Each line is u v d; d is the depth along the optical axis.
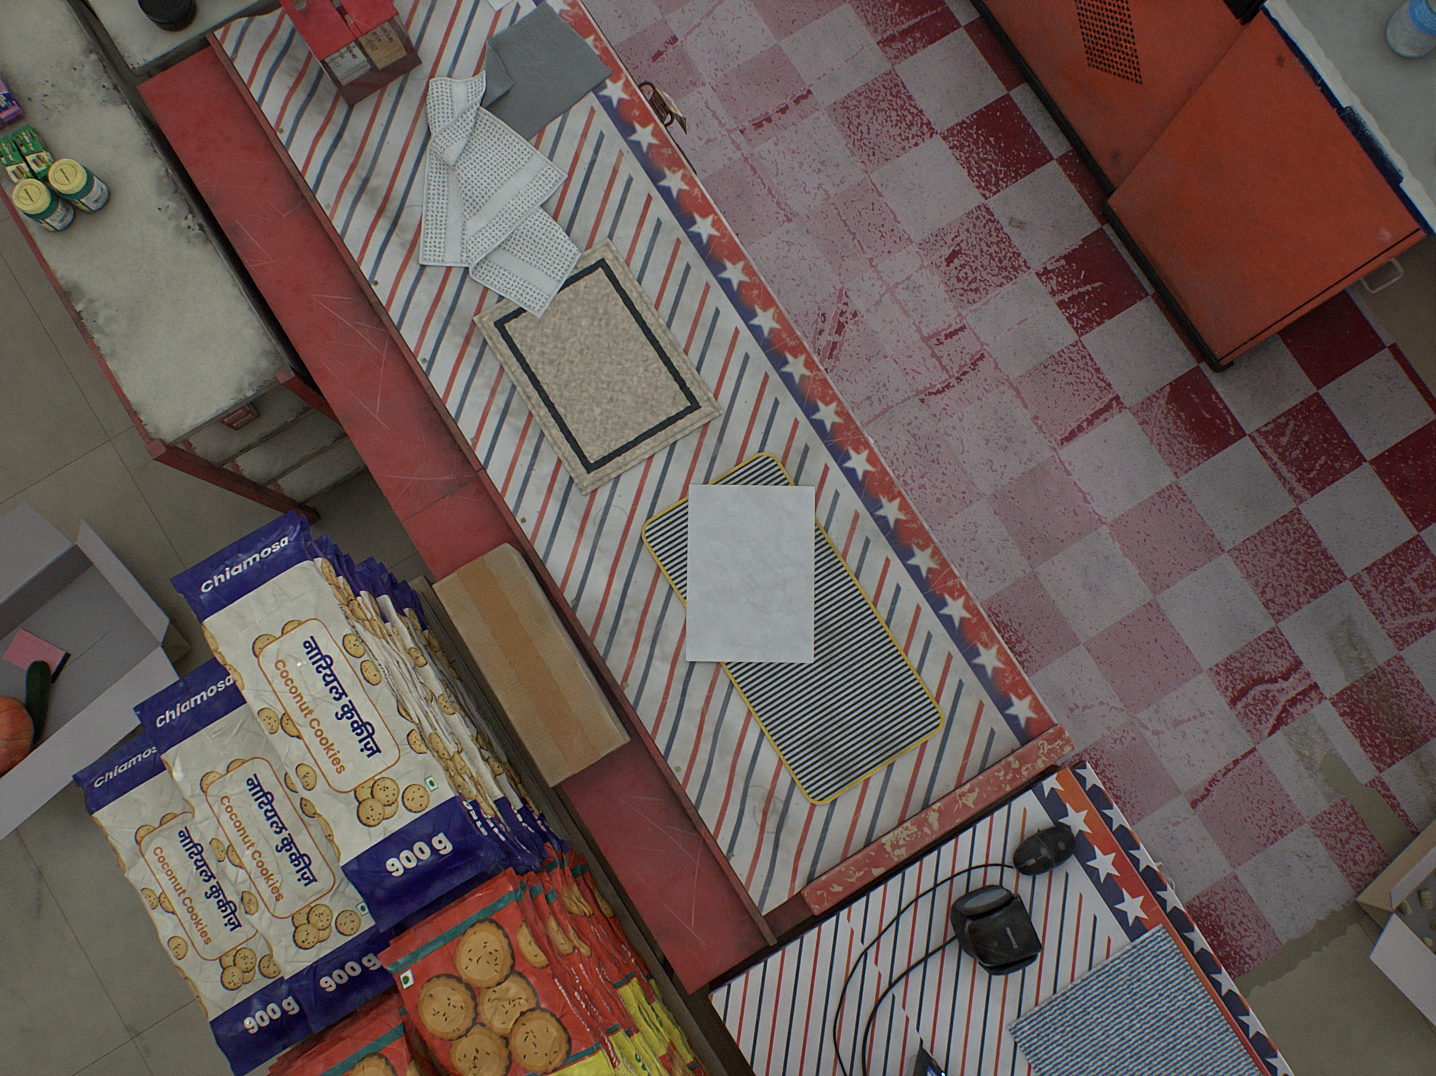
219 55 2.164
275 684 1.549
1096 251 2.979
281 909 1.694
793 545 2.093
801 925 2.121
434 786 1.533
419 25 2.208
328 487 2.761
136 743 1.908
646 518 2.100
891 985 1.984
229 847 1.704
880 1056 1.975
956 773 2.051
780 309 2.148
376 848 1.524
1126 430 2.924
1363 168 2.111
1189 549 2.890
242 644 1.555
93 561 2.700
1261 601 2.876
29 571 2.693
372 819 1.530
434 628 2.122
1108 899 2.009
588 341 2.134
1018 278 2.968
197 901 1.855
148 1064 2.725
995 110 3.021
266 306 2.246
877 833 2.038
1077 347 2.948
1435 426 2.932
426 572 2.867
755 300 2.150
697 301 2.149
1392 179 2.055
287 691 1.547
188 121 2.182
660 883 2.025
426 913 1.636
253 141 2.178
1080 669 2.852
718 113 3.014
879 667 2.069
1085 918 2.005
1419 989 2.574
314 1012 1.699
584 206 2.168
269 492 2.571
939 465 2.909
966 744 2.057
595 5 3.046
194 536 2.873
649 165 2.179
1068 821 2.024
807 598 2.082
